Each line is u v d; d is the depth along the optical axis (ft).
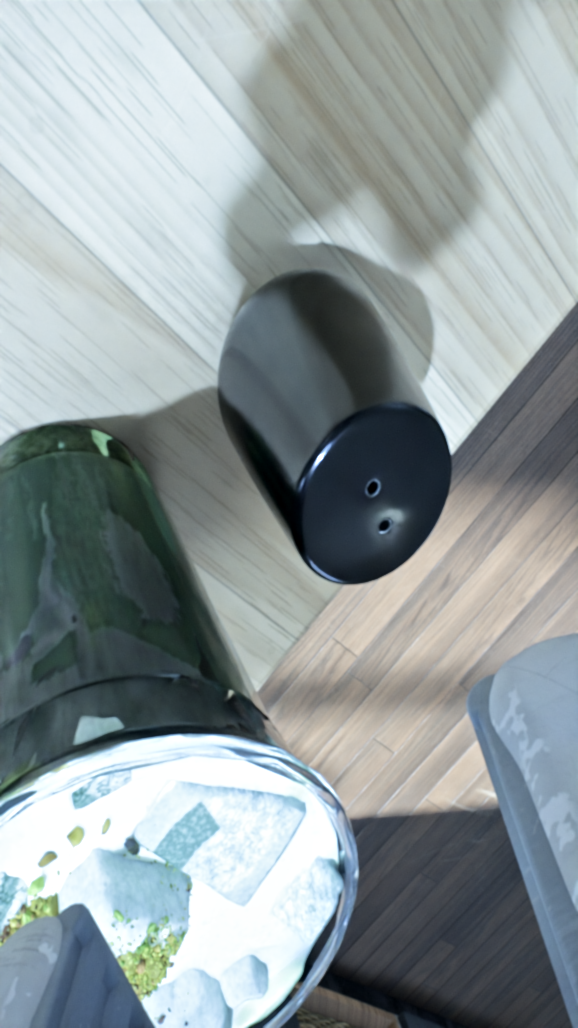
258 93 0.735
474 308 0.914
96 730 0.510
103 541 0.669
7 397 0.784
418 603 5.350
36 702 0.543
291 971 0.663
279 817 0.557
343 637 5.263
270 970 0.652
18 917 0.521
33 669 0.566
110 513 0.706
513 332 0.947
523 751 0.204
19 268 0.735
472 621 5.606
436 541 5.154
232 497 0.921
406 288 0.874
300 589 1.015
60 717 0.524
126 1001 0.258
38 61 0.667
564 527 5.484
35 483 0.730
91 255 0.750
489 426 4.875
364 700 5.602
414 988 7.626
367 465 0.652
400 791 6.196
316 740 5.622
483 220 0.868
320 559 0.684
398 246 0.849
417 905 6.998
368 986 7.337
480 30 0.776
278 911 0.614
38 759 0.500
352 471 0.650
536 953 8.118
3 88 0.667
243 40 0.711
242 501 0.928
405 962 7.359
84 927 0.252
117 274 0.766
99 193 0.728
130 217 0.747
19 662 0.575
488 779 6.505
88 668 0.558
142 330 0.798
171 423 0.854
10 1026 0.225
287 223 0.798
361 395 0.646
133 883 0.526
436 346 0.920
